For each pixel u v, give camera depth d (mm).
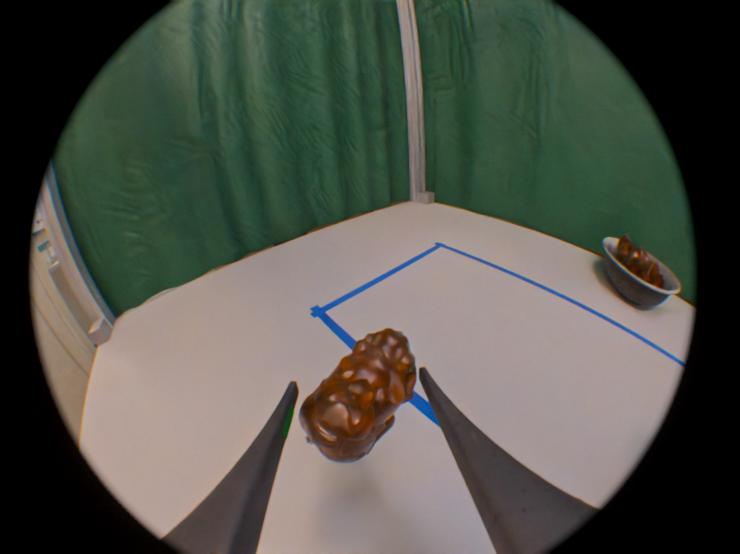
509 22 278
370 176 652
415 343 261
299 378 230
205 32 229
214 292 387
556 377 185
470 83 462
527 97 379
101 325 257
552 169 413
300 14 318
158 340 278
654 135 161
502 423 162
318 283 386
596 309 252
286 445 166
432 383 91
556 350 214
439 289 344
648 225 252
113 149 233
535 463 121
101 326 256
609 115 237
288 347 269
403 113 624
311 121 484
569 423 138
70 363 445
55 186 146
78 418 341
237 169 422
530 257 401
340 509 118
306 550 86
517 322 265
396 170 719
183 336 288
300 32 348
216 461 144
